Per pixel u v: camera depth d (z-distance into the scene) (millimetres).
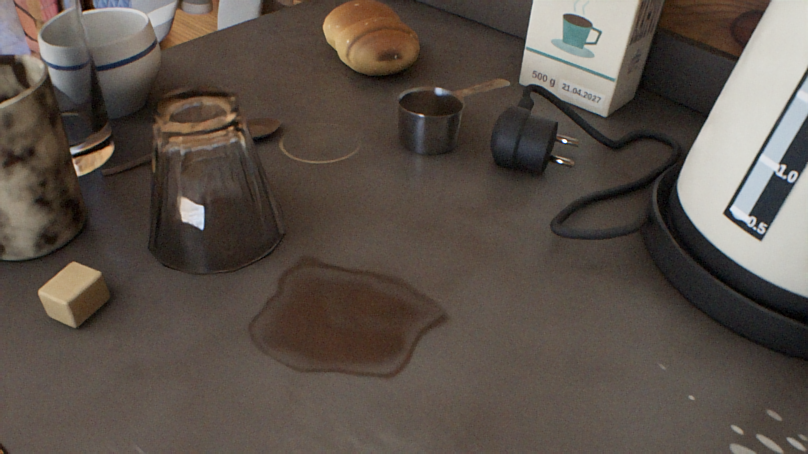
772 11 295
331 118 492
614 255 397
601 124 500
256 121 479
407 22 619
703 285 357
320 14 631
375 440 311
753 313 342
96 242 399
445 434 314
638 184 439
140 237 402
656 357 346
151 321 357
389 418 319
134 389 328
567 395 329
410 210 419
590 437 314
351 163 452
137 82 471
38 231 375
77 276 349
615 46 461
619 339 353
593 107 506
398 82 533
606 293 376
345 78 536
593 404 326
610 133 491
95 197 429
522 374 337
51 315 354
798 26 274
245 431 313
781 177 302
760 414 324
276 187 434
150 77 479
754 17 462
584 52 481
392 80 535
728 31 478
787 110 287
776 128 295
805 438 316
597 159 466
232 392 327
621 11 441
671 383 335
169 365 338
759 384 337
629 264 393
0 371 335
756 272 338
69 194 380
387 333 351
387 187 435
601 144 480
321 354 342
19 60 348
